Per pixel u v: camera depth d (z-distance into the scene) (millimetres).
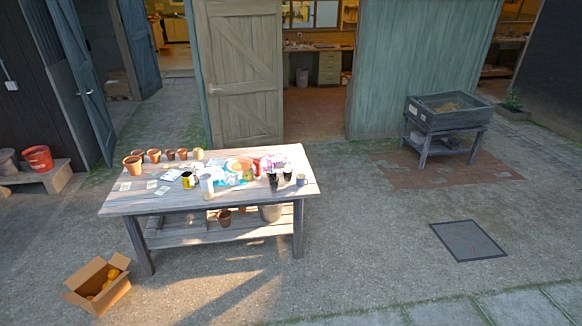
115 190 2381
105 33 6253
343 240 2977
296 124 5287
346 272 2657
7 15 3048
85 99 3592
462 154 4375
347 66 7366
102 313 2335
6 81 3336
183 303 2416
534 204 3420
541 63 5090
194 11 3285
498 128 5110
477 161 4213
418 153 4410
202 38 3441
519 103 5561
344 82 7046
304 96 6499
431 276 2616
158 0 11260
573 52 4597
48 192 3611
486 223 3166
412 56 4195
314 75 7133
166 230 2742
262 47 3742
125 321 2293
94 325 2269
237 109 4002
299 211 2490
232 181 2405
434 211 3331
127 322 2287
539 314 2320
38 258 2812
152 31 9808
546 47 4995
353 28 6932
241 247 2909
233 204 2271
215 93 3796
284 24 8182
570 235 3013
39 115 3588
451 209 3357
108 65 6571
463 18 4011
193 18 3576
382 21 3884
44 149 3669
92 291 2436
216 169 2566
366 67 4182
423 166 4001
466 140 4743
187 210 2342
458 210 3342
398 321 2279
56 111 3591
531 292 2480
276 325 2259
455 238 2987
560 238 2980
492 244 2918
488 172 3977
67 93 3673
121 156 4391
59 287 2548
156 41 10001
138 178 2520
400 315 2319
